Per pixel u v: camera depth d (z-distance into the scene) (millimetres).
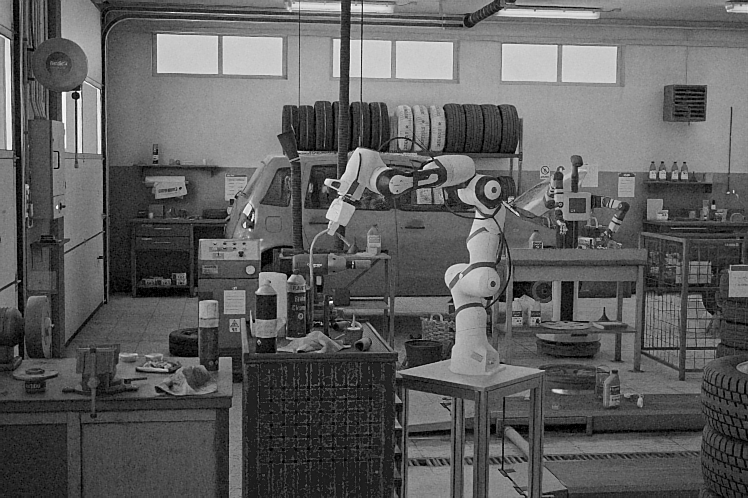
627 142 13495
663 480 4967
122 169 12692
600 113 13418
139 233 12233
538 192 10442
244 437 3425
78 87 7409
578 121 13388
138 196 12743
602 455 5881
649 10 12548
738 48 13589
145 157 12716
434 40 13194
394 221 9653
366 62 13131
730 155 13692
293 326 3563
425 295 9795
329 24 11753
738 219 13263
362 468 3312
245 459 3262
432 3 12187
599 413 6336
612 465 5203
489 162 13279
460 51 13117
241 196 9892
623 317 11192
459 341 3868
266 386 3251
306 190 9593
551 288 9973
